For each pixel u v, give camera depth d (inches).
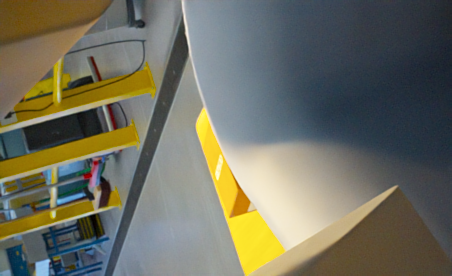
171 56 217.40
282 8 12.15
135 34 246.96
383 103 11.90
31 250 397.04
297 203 11.22
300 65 12.36
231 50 12.37
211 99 12.61
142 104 262.65
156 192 277.87
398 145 11.10
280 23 12.21
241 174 12.25
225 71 12.47
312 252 4.46
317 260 4.08
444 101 11.60
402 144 11.09
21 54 3.77
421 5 12.47
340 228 4.65
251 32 12.25
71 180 298.66
